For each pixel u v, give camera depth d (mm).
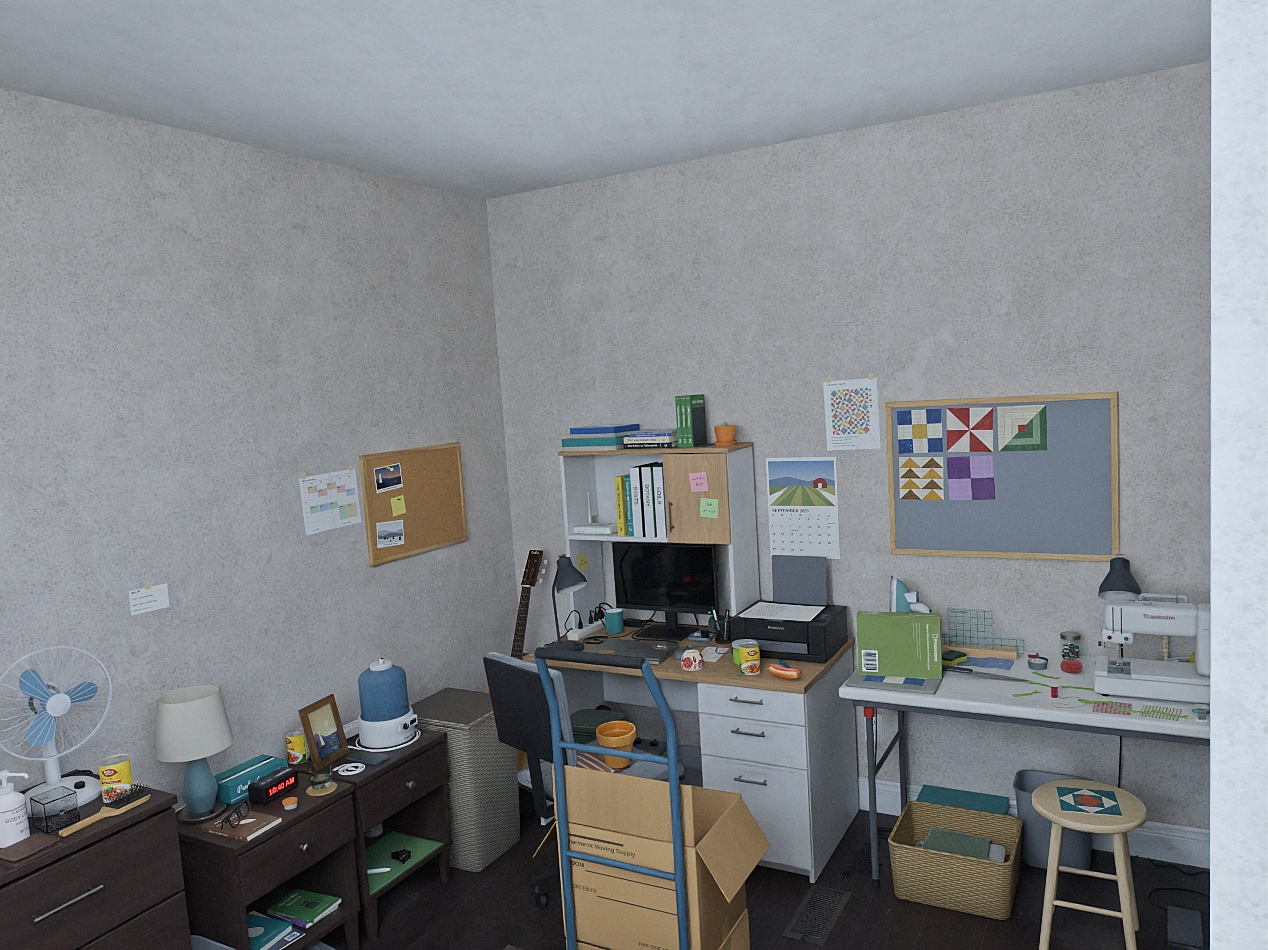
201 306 3028
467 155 3526
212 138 3067
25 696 2395
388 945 3071
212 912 2701
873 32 2505
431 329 4012
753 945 2945
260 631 3223
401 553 3824
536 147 3473
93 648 2708
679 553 3862
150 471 2868
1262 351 338
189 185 2992
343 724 3555
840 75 2853
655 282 3981
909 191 3432
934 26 2489
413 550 3887
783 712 3229
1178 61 2928
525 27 2316
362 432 3652
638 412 4099
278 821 2745
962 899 3041
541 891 3239
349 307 3596
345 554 3570
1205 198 2993
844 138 3522
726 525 3622
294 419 3358
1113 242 3134
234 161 3142
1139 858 3306
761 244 3732
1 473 2492
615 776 2344
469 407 4237
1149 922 2933
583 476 4120
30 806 2352
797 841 3264
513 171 3831
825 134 3554
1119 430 3194
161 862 2383
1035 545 3352
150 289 2872
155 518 2881
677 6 2246
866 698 3096
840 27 2452
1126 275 3127
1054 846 2773
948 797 3526
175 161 2949
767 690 3249
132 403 2818
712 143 3581
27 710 2398
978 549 3450
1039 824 3255
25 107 2552
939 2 2325
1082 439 3236
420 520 3926
